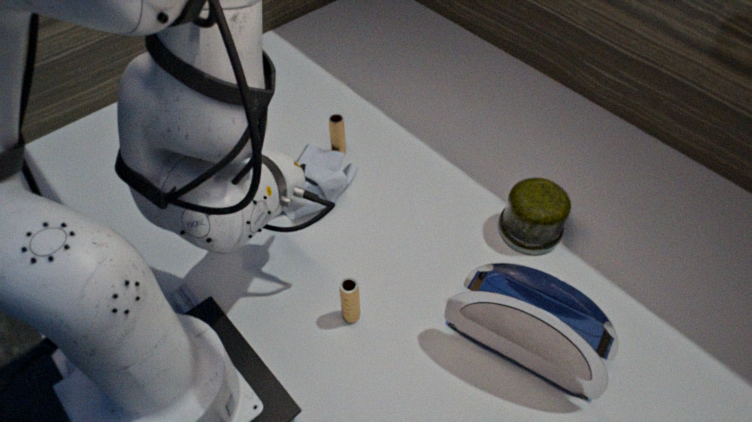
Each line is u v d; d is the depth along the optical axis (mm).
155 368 417
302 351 613
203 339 513
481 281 615
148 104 419
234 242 483
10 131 385
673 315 638
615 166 790
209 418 483
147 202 483
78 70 813
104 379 400
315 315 641
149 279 379
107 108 876
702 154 783
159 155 472
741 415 565
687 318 636
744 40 659
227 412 514
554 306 573
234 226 472
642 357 606
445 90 900
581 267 681
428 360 605
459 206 744
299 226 573
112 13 287
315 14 1045
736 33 662
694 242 704
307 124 849
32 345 1498
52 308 325
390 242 707
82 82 828
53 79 795
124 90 428
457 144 820
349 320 626
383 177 778
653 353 609
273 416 541
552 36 873
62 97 821
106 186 770
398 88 903
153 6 298
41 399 1403
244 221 479
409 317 639
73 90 826
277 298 656
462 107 873
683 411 568
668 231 716
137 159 457
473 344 617
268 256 694
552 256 692
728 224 722
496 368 599
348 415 568
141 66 425
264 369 572
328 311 644
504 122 850
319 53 966
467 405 574
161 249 701
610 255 692
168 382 441
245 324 634
